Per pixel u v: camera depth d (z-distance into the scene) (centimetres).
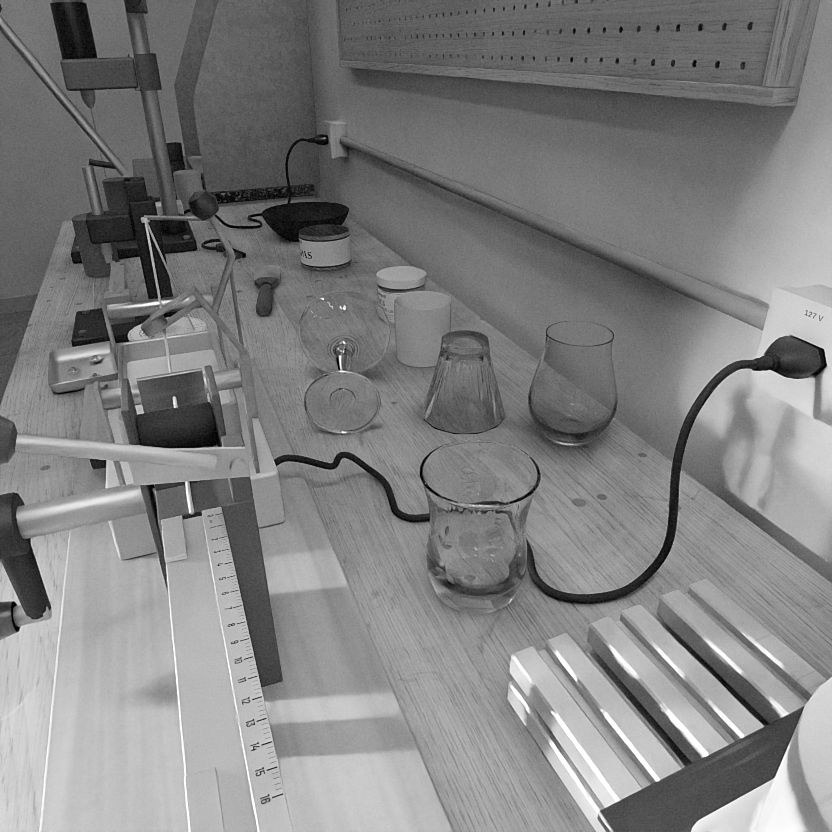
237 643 25.1
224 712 22.8
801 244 48.7
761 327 51.2
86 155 344.2
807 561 53.4
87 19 114.7
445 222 108.2
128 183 85.8
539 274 83.9
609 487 60.0
